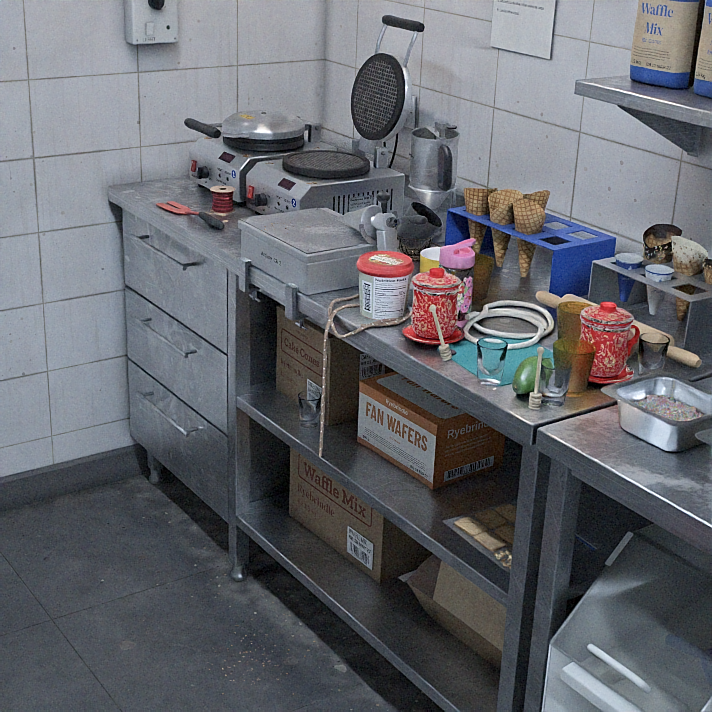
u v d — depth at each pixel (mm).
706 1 2208
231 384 2985
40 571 3196
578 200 2835
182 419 3276
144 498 3568
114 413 3587
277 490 3222
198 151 3271
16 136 3140
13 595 3091
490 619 2536
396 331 2398
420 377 2269
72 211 3297
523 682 2277
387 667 2880
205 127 3124
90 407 3534
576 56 2754
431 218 2820
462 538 2405
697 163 2530
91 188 3306
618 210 2737
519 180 2989
